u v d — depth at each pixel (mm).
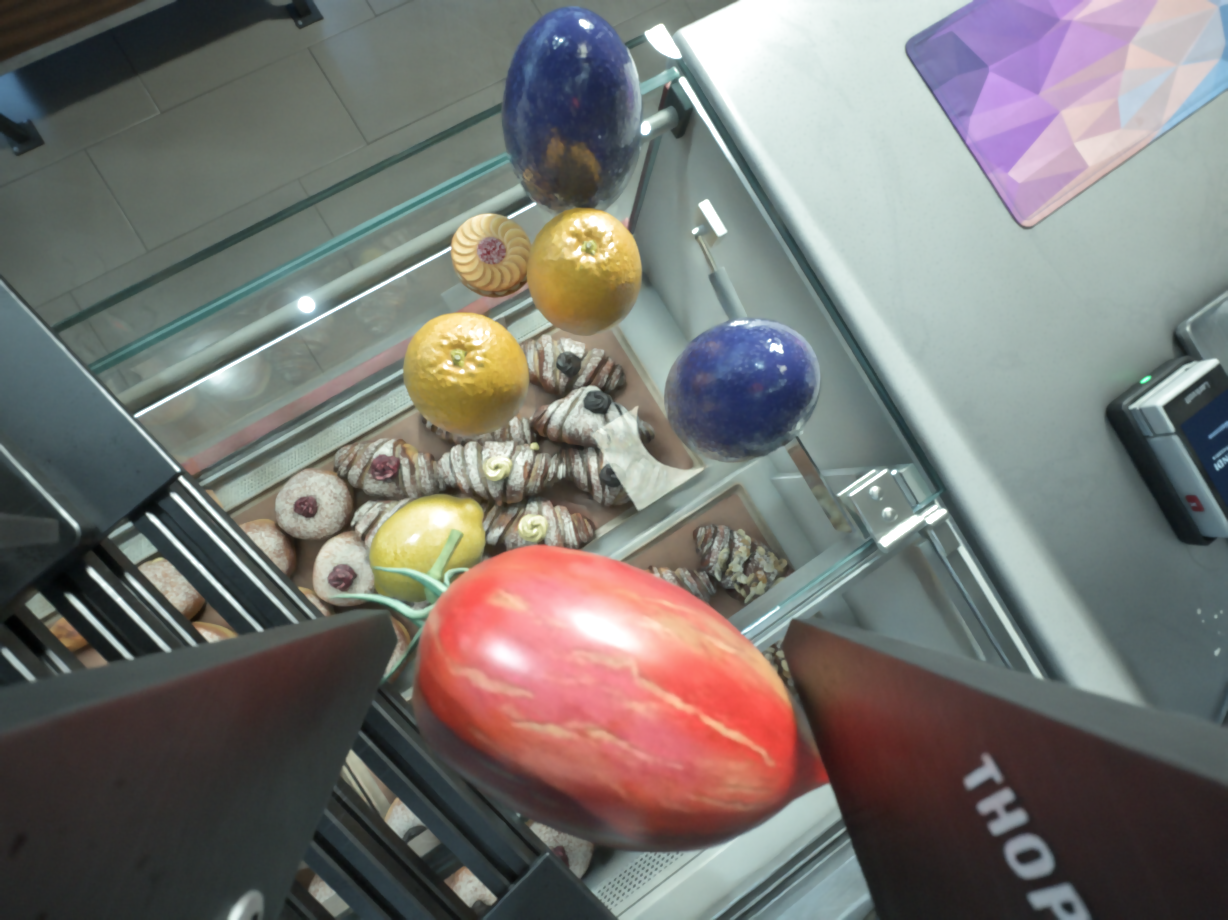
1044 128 422
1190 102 444
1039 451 405
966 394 400
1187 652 412
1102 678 400
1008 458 401
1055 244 419
